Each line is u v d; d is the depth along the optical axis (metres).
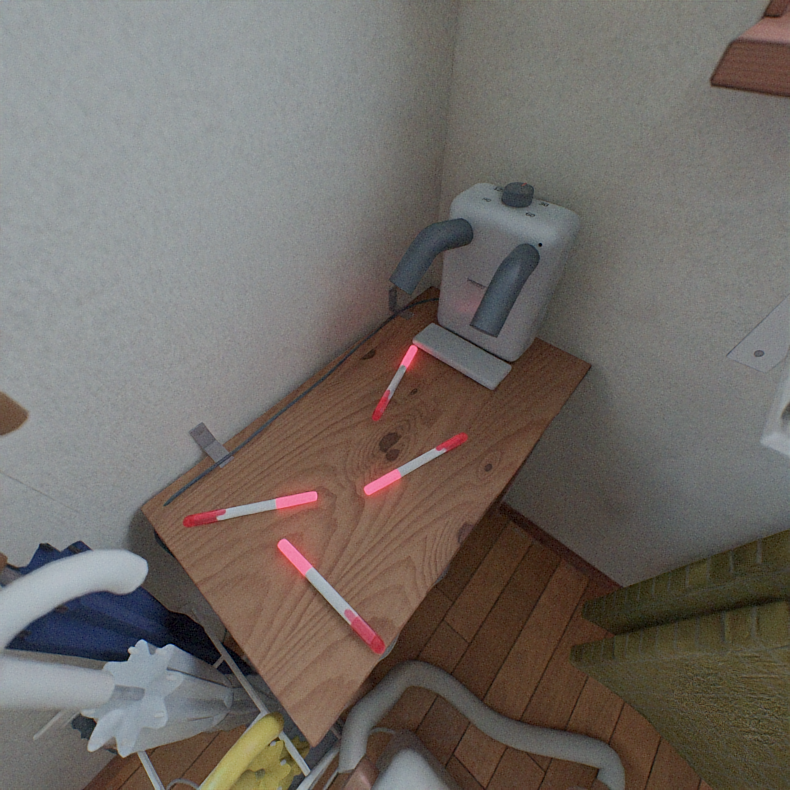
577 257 0.463
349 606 0.332
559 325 0.540
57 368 0.281
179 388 0.373
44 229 0.235
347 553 0.367
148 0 0.217
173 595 0.557
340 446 0.442
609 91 0.349
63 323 0.269
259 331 0.414
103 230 0.258
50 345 0.270
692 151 0.336
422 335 0.535
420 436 0.449
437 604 0.880
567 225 0.372
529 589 0.897
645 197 0.380
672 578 0.465
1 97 0.195
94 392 0.311
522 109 0.406
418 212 0.522
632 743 0.728
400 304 0.616
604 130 0.369
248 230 0.341
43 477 0.316
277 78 0.292
